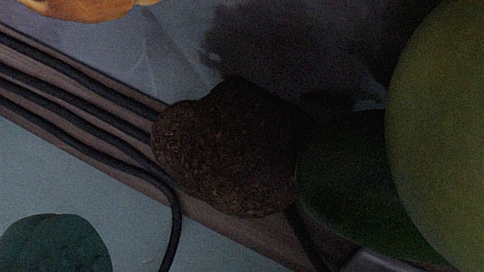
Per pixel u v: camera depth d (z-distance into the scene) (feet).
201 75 1.010
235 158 0.836
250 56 0.906
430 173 0.456
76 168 1.610
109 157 1.455
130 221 1.532
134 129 1.270
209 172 0.850
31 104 1.493
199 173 0.862
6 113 1.635
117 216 1.539
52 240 0.319
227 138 0.847
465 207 0.430
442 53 0.468
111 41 1.080
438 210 0.455
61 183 1.589
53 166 1.614
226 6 0.853
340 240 1.190
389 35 0.730
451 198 0.440
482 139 0.419
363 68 0.797
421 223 0.486
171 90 1.095
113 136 1.360
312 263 1.223
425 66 0.480
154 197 1.527
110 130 1.361
